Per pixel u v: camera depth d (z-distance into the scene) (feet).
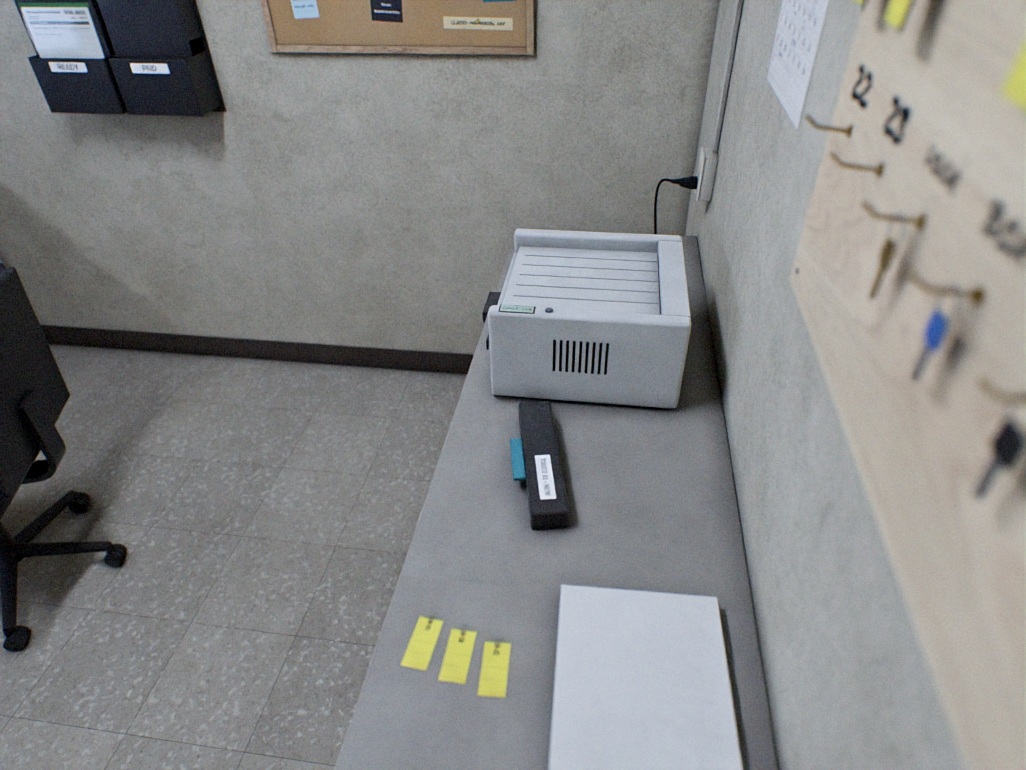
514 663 2.888
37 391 5.514
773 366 3.077
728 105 4.932
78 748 5.165
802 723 2.320
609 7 6.004
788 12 3.293
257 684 5.543
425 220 7.570
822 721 2.136
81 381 8.915
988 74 1.348
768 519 2.962
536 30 6.205
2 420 5.005
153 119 7.292
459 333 8.478
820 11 2.748
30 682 5.596
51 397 5.733
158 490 7.310
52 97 6.872
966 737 1.249
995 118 1.311
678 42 6.097
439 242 7.717
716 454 3.879
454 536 3.443
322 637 5.871
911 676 1.590
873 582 1.838
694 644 2.852
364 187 7.428
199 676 5.608
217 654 5.763
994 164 1.302
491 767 2.557
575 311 3.897
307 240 7.956
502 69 6.458
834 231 2.203
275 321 8.789
